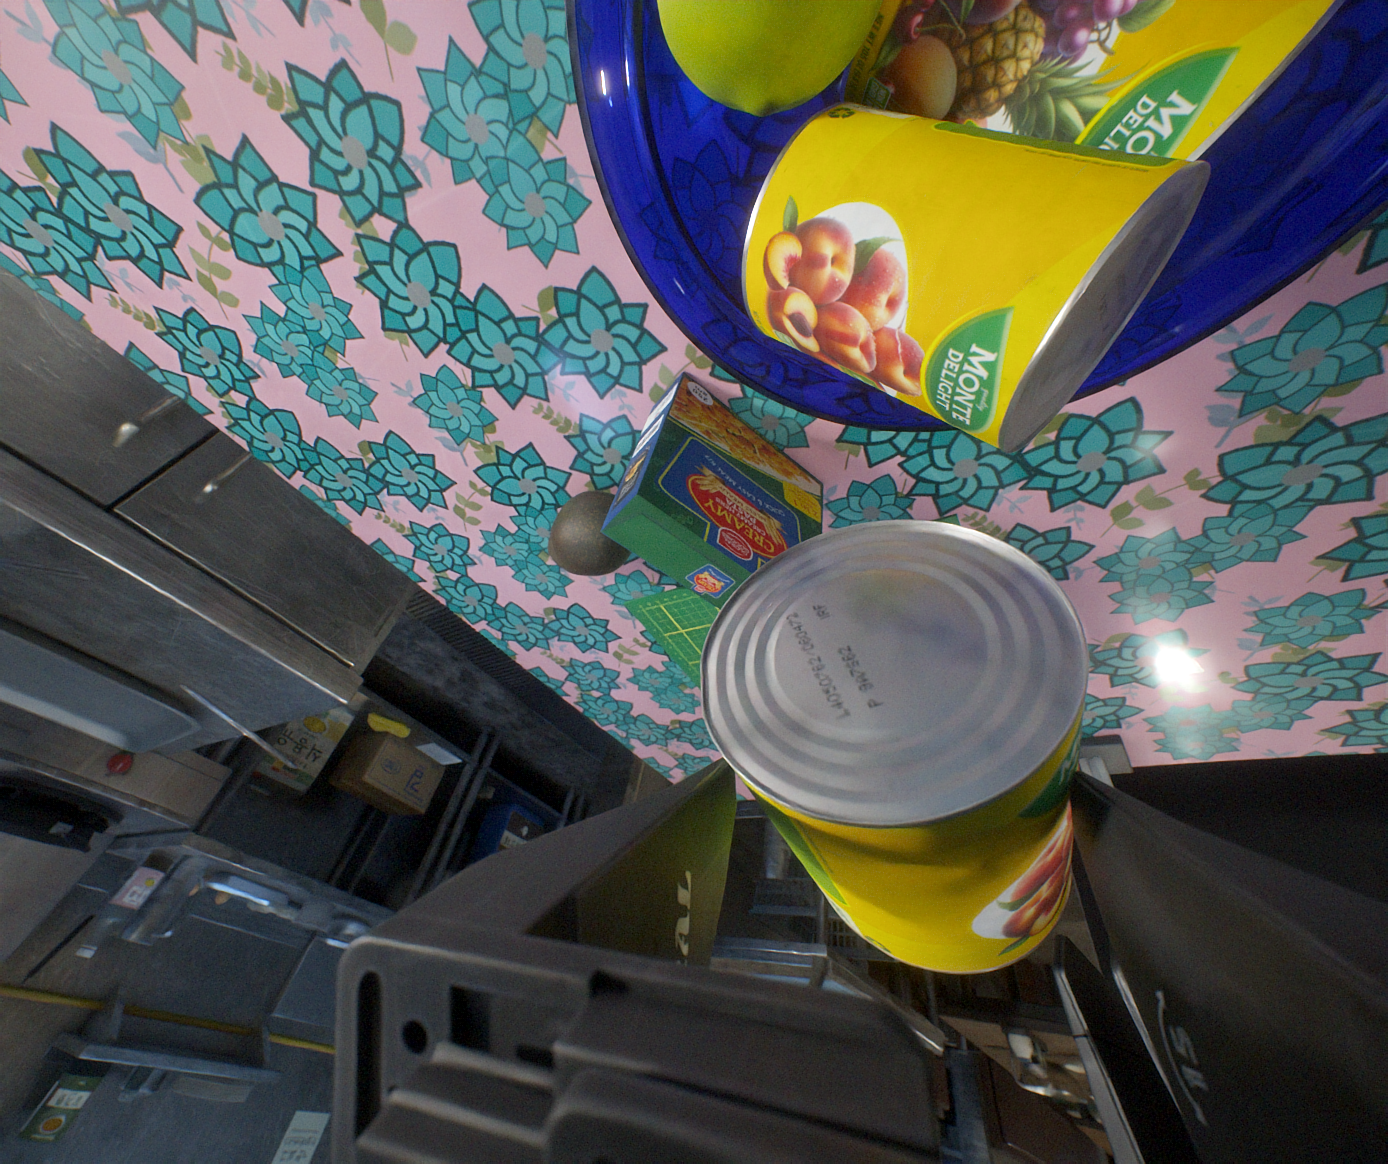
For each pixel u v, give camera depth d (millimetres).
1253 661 456
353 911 2021
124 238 382
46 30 308
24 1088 1819
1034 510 395
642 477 294
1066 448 358
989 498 395
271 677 674
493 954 58
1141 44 153
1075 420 344
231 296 397
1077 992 151
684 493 308
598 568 422
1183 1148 144
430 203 327
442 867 2328
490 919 65
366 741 2481
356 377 426
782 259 183
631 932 82
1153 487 366
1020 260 140
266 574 657
